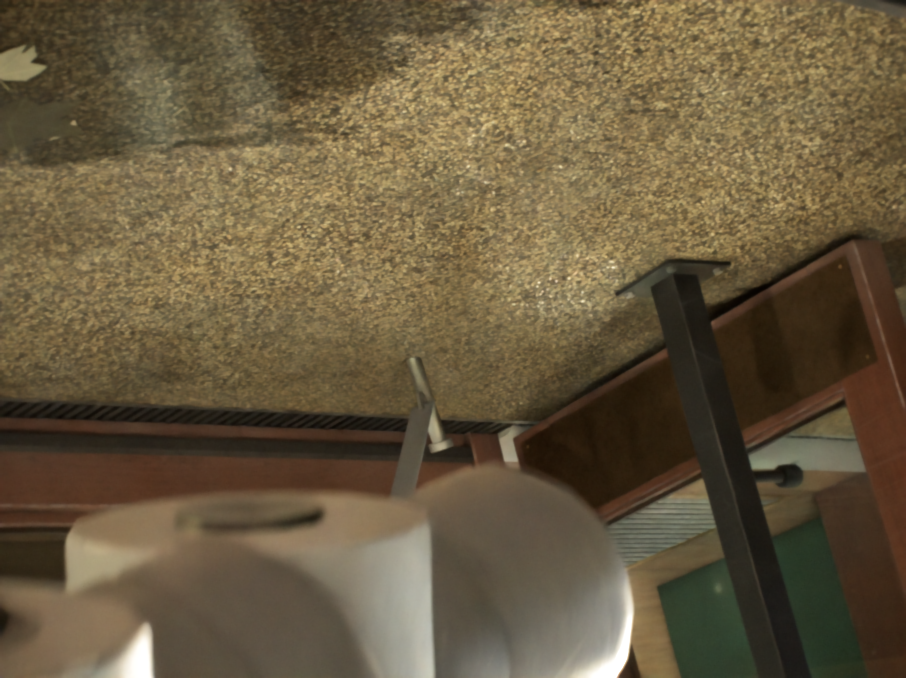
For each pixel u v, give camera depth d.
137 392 3.298
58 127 2.437
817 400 3.391
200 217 2.755
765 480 3.309
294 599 0.108
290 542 0.113
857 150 3.054
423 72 2.520
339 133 2.619
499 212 2.964
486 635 0.124
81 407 3.303
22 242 2.704
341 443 3.666
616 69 2.631
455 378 3.584
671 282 3.331
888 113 2.956
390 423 3.729
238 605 0.104
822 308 3.383
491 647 0.124
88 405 3.302
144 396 3.322
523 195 2.928
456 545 0.127
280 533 0.115
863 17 2.657
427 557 0.118
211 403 3.422
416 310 3.244
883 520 3.294
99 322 3.004
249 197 2.732
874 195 3.236
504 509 0.133
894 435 3.279
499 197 2.915
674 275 3.332
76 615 0.087
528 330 3.444
